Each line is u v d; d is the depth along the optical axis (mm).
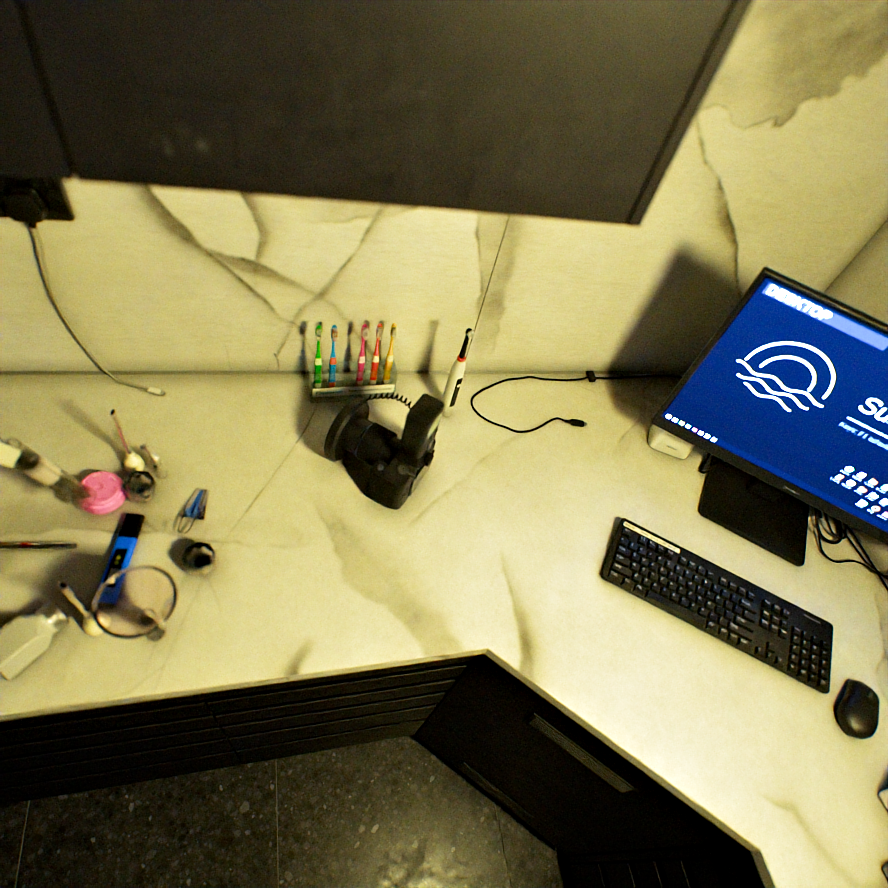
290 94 453
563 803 1264
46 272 880
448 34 440
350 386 1154
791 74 875
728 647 1023
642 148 549
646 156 557
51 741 964
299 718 1172
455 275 1069
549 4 436
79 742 1003
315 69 442
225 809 1503
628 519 1147
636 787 994
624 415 1321
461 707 1246
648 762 877
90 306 970
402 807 1589
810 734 957
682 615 1022
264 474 1036
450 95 477
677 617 1030
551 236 1039
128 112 440
